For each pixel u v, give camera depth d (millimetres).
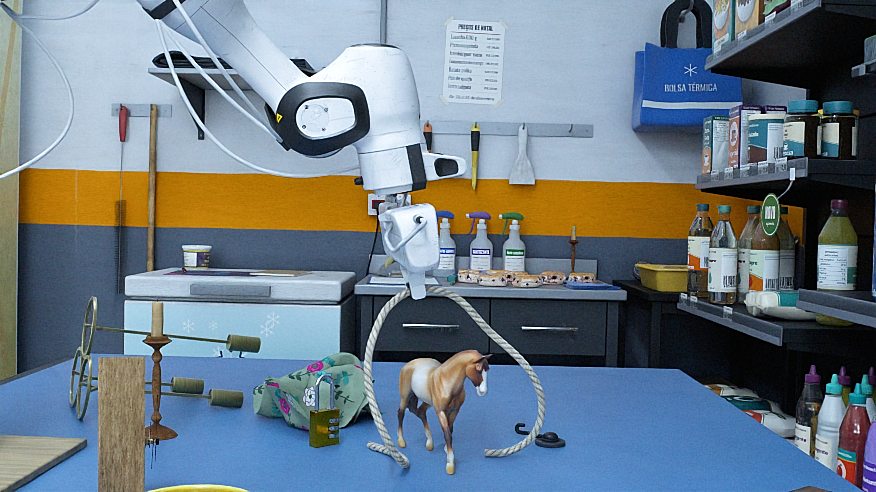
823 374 2533
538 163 3314
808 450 1718
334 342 2770
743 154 2269
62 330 3335
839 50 2278
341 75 1111
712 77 3113
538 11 3300
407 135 1127
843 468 1541
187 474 1096
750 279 2262
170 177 3320
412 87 1132
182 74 2962
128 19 3307
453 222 3320
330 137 1096
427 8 3302
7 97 3069
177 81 1096
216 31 1137
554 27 3302
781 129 2138
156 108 3277
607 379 1842
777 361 2992
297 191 3320
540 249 3321
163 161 3319
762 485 1102
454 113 3311
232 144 3316
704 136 2573
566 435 1349
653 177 3313
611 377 1867
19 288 3332
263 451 1215
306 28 3305
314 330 2769
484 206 3318
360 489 1056
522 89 3307
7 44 3056
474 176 3282
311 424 1246
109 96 3314
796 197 2611
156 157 3319
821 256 1874
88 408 1448
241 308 2769
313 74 1231
